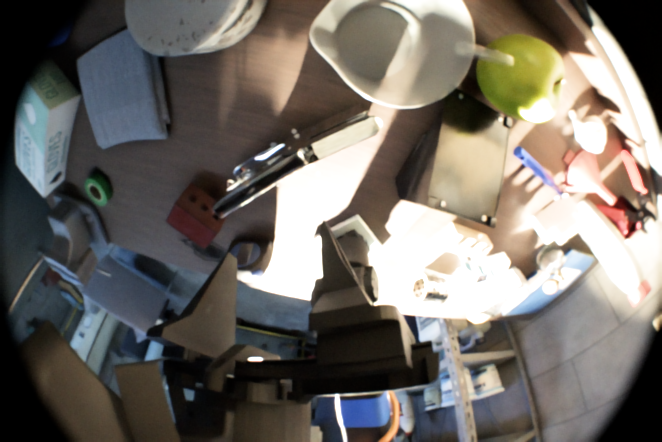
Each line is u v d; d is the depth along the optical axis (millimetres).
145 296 1578
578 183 248
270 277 455
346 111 235
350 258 316
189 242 392
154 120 221
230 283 159
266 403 65
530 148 250
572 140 227
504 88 149
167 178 298
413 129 253
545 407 472
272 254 386
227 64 201
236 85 218
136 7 94
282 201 329
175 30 120
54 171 224
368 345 66
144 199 323
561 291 513
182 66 194
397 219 348
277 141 268
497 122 207
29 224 333
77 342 1568
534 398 538
